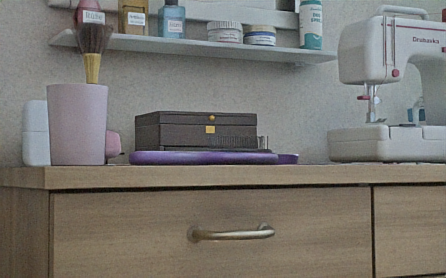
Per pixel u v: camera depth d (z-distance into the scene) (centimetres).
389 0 161.1
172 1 128.9
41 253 83.3
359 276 97.9
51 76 125.9
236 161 91.0
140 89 133.4
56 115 83.5
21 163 123.1
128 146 131.9
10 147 122.4
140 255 83.7
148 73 134.2
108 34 89.1
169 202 85.6
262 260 91.1
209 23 133.1
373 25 120.1
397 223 101.3
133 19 124.1
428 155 120.1
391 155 116.5
